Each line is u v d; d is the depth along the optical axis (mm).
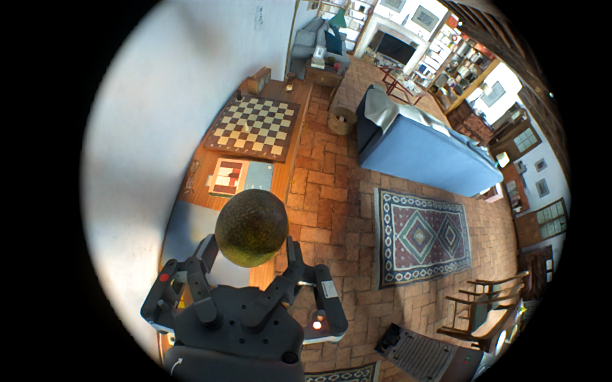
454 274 1476
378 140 1281
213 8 251
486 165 1303
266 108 676
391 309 1151
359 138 1723
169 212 395
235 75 650
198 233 407
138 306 167
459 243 1698
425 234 1597
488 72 1910
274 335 60
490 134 2925
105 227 125
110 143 132
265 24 681
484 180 1545
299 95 809
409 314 1153
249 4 412
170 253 343
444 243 1622
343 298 1121
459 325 1153
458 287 1405
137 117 196
